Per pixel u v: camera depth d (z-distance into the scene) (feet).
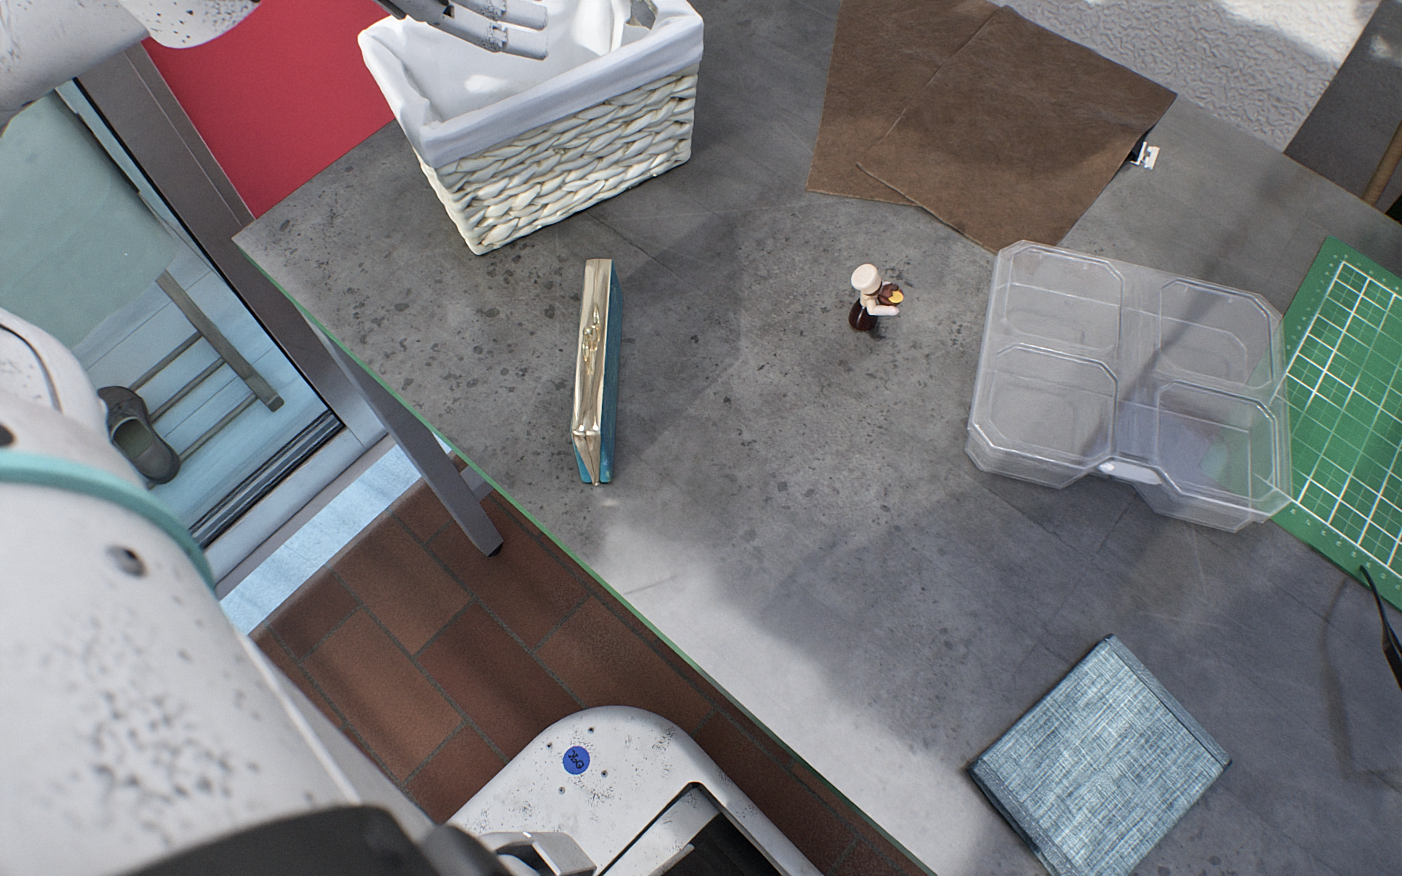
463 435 1.962
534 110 1.868
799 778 3.927
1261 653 1.626
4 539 0.310
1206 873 1.438
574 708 4.132
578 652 4.265
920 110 2.339
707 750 4.008
